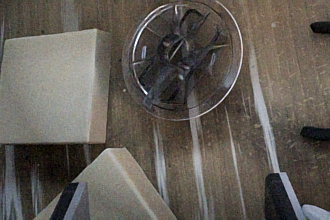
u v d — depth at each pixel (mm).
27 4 475
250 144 375
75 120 394
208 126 388
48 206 379
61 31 455
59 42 420
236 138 379
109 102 419
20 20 472
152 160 394
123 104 415
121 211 361
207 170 379
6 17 478
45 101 407
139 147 400
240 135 379
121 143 405
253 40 398
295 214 183
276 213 189
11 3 481
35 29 464
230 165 375
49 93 408
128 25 436
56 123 398
